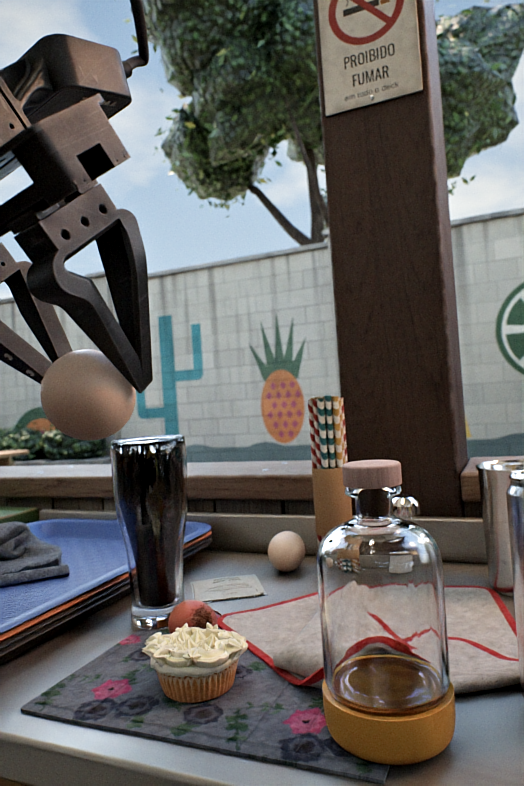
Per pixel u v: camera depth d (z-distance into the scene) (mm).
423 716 310
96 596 549
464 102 7885
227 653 398
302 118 7764
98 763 344
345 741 321
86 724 379
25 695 426
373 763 317
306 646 423
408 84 714
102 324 246
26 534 718
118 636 524
